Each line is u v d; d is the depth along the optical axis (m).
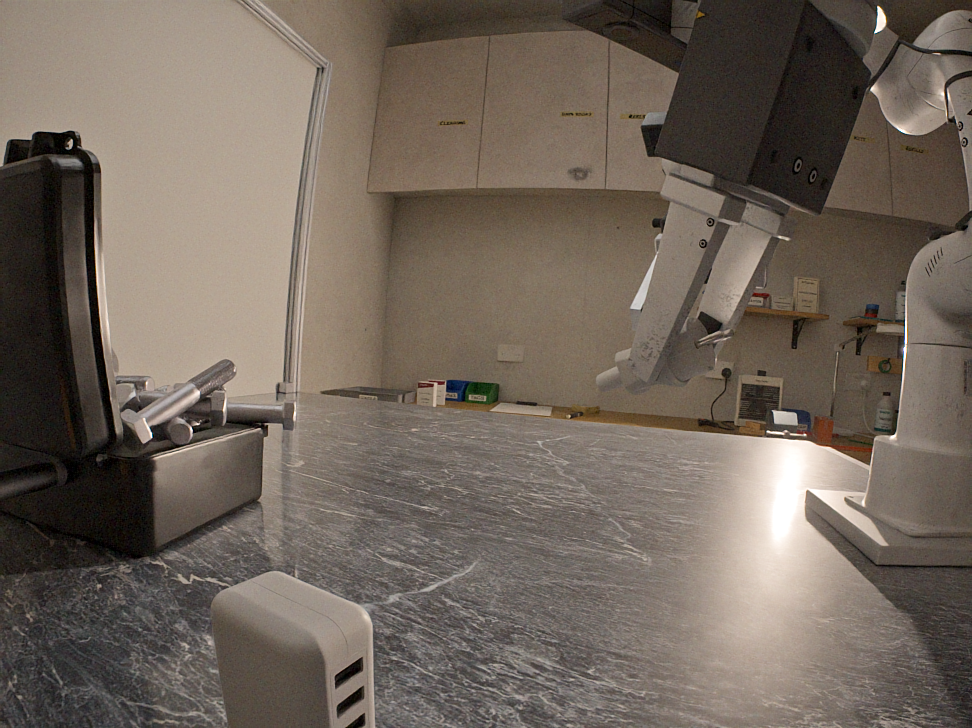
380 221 2.162
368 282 2.124
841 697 0.188
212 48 0.865
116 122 0.697
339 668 0.132
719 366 1.969
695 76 0.183
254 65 0.999
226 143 0.974
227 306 1.060
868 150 1.528
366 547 0.358
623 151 1.756
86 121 0.638
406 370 2.301
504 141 1.859
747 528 0.443
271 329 1.224
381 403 1.213
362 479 0.540
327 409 1.041
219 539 0.335
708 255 0.206
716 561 0.365
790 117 0.165
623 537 0.416
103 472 0.273
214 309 1.021
